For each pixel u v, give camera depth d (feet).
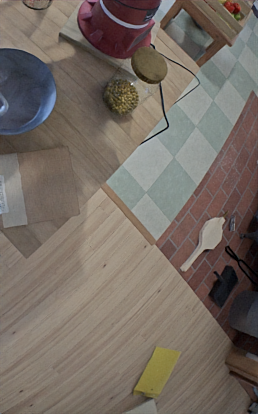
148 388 3.671
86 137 2.011
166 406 3.618
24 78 2.119
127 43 2.029
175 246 4.610
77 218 4.759
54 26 2.261
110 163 1.963
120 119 2.052
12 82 2.109
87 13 2.161
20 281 4.473
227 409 3.332
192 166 5.013
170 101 2.104
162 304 4.310
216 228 4.563
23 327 4.252
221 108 5.377
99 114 2.059
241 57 5.820
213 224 4.586
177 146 5.118
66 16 2.294
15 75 2.124
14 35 2.228
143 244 4.628
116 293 4.400
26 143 1.994
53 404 3.797
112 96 2.006
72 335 4.204
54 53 2.189
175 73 2.178
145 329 4.188
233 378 3.629
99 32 2.098
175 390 3.728
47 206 1.868
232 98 5.461
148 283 4.432
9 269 4.526
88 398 3.814
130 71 2.104
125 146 1.998
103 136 2.015
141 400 3.726
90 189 1.914
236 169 5.009
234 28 4.071
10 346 4.153
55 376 3.978
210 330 4.082
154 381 3.726
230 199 4.828
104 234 4.684
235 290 4.295
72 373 3.988
